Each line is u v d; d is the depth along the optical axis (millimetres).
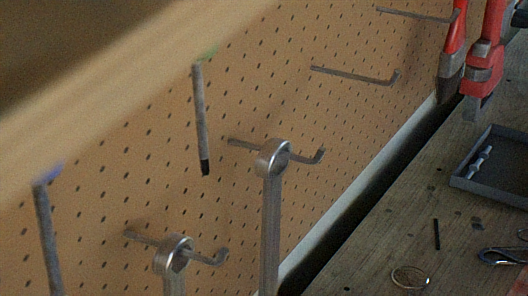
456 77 1210
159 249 709
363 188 1482
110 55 169
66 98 162
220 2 196
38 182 502
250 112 854
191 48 192
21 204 605
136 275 779
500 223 1397
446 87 1190
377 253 1342
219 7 196
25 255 630
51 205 635
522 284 1293
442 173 1494
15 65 164
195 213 832
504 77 1727
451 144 1557
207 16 193
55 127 162
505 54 1794
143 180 731
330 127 1051
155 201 760
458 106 1649
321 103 1000
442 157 1528
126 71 175
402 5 1111
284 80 894
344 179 1162
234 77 801
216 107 792
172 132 742
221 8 197
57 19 177
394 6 1087
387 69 1150
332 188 1135
